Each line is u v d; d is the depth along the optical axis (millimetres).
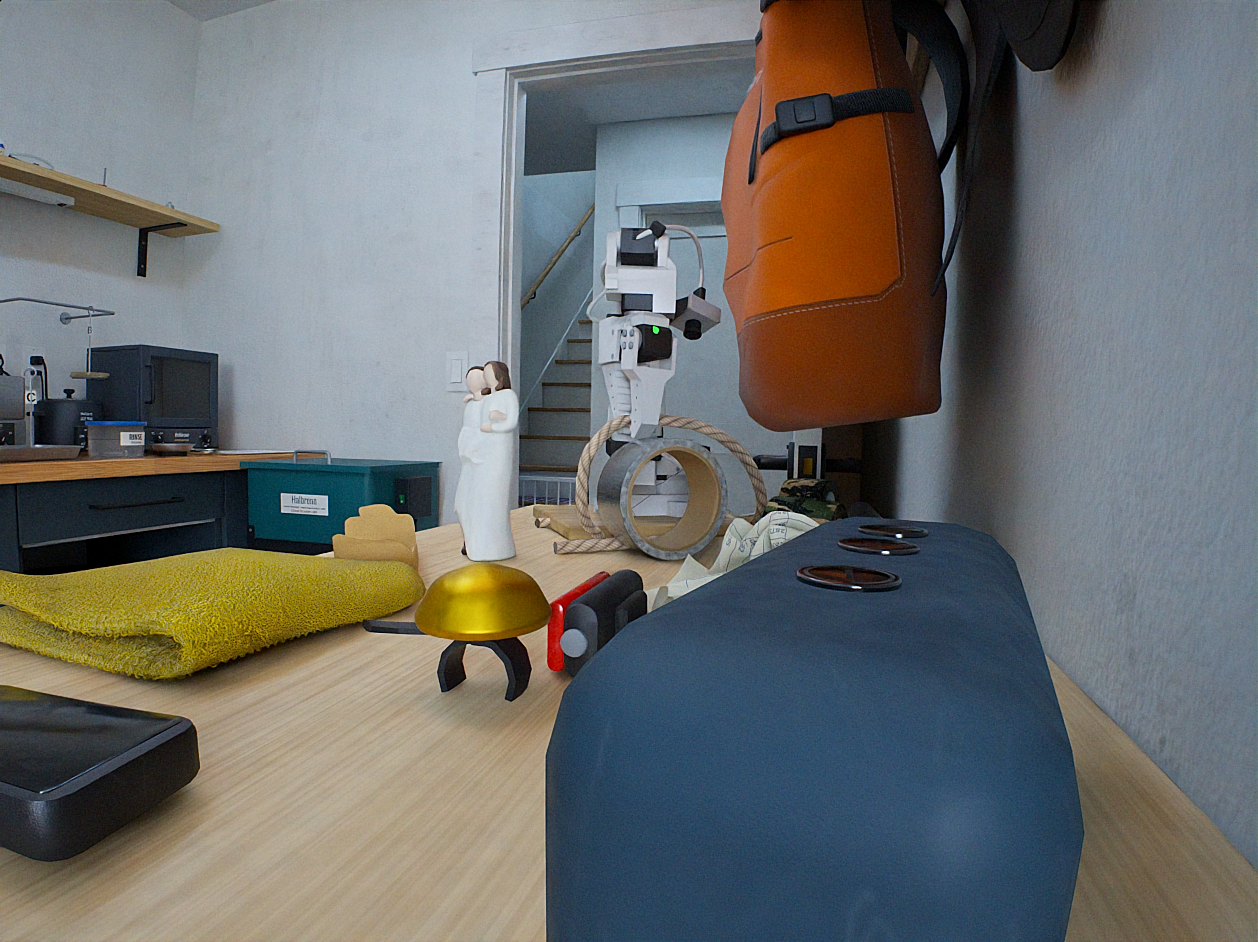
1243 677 159
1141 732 214
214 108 2170
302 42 2071
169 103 2096
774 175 396
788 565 132
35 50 1594
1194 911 125
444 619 230
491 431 500
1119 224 246
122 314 2015
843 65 393
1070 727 225
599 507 549
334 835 156
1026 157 367
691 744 76
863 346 390
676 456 569
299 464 1718
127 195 1782
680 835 74
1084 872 143
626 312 575
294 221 2106
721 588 115
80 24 1721
